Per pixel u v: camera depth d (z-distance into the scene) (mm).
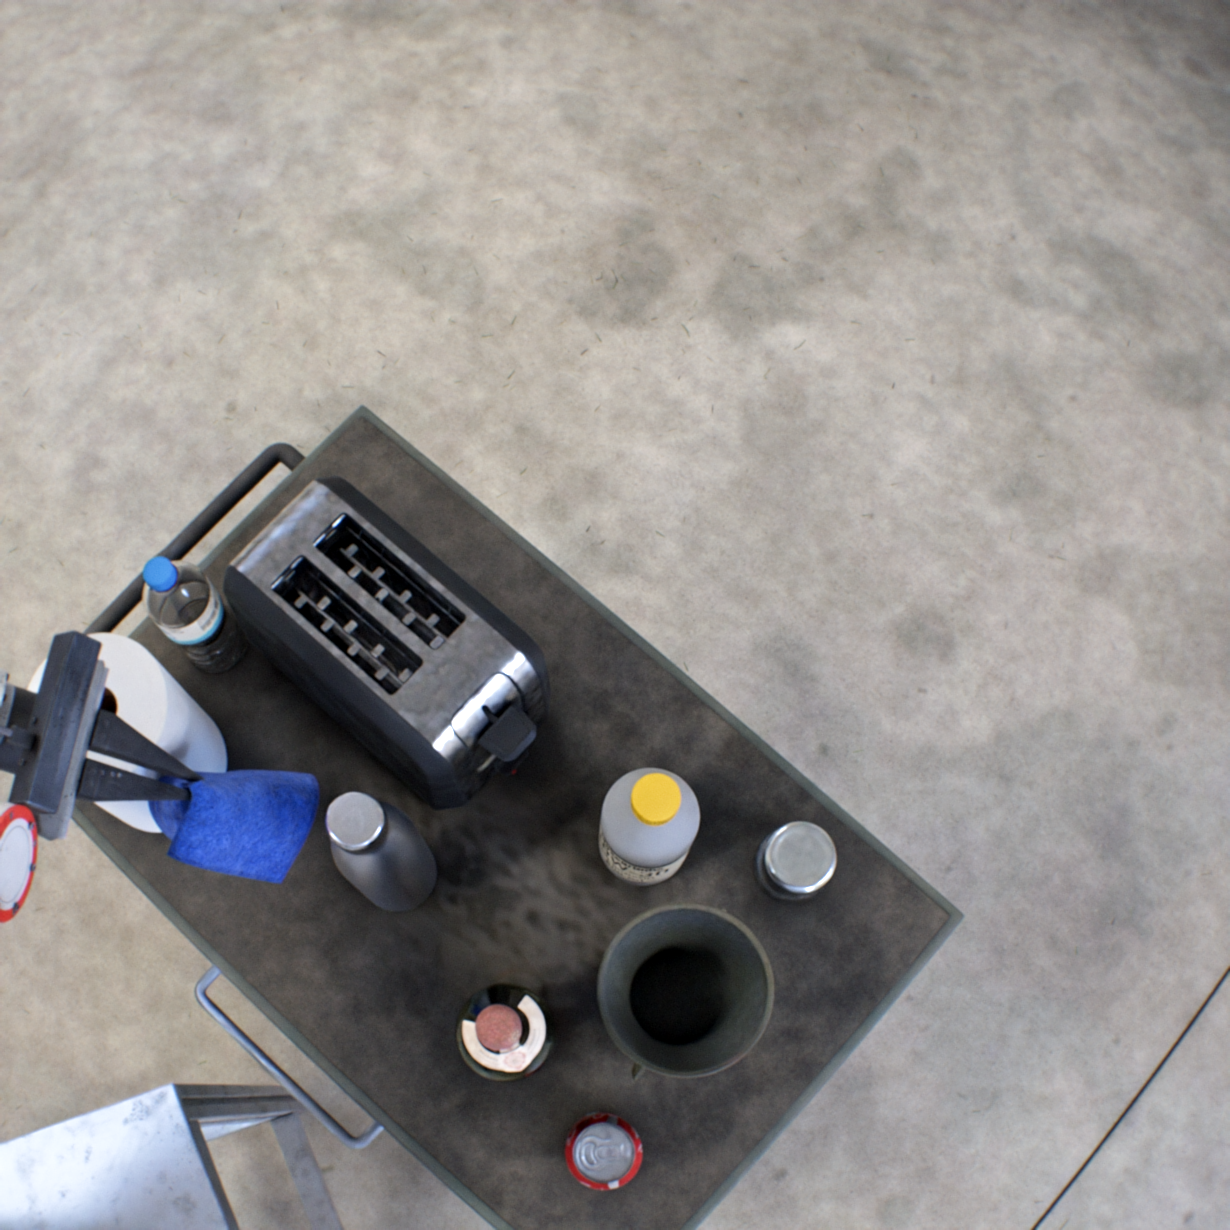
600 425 2235
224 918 1248
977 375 2264
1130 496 2214
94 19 2475
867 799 2092
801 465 2220
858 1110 1984
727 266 2310
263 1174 1958
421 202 2341
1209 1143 1965
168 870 1258
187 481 2213
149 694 1085
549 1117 1208
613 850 1147
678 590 2169
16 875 869
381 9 2461
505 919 1249
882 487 2212
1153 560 2188
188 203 2348
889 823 2084
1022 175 2370
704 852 1264
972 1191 1954
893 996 1237
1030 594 2171
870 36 2449
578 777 1280
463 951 1242
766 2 2467
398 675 1246
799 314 2288
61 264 2320
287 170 2362
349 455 1355
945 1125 1978
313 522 1145
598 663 1305
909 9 2471
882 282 2306
